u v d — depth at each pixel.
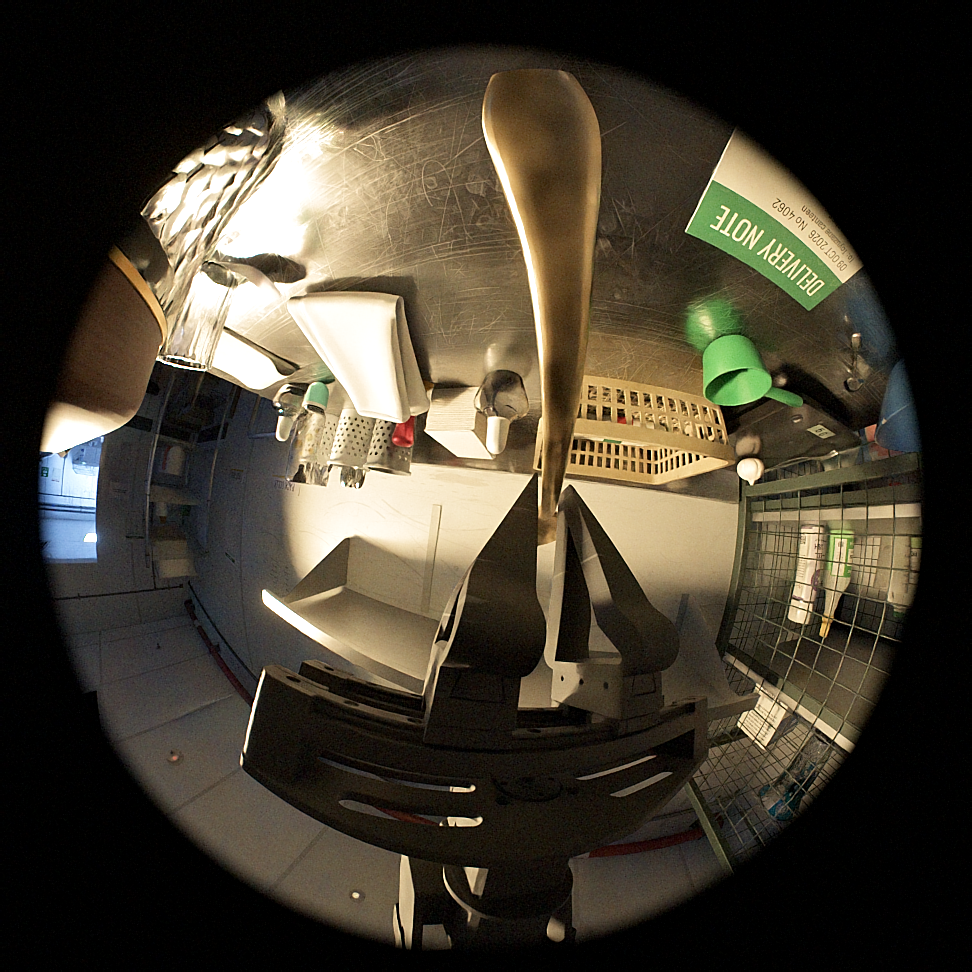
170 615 0.909
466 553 0.564
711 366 0.136
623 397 0.285
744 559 0.354
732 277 0.067
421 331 0.222
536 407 0.378
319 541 0.682
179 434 1.057
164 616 0.838
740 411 0.206
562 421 0.053
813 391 0.090
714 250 0.058
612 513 0.493
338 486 0.679
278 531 0.748
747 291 0.068
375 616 0.515
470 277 0.148
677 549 0.446
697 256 0.070
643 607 0.058
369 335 0.180
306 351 0.249
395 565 0.606
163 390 0.792
